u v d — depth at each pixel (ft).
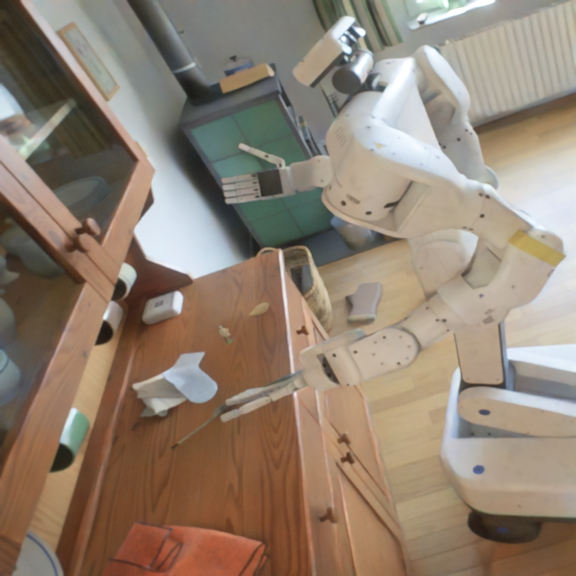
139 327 5.304
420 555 5.627
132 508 3.608
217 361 4.568
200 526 3.339
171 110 10.924
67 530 3.627
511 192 10.569
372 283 9.393
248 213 10.329
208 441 3.878
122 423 4.311
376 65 3.567
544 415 4.675
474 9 11.189
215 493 3.501
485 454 4.917
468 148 3.936
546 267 3.021
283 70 11.611
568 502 4.575
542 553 5.290
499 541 5.433
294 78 11.738
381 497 5.393
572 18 11.392
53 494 3.712
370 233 10.557
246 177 4.911
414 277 9.365
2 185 2.806
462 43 11.379
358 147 2.626
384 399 7.421
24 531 2.030
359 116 2.931
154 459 3.899
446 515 5.879
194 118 9.193
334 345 3.298
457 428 5.421
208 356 4.659
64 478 3.868
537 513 4.796
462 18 11.489
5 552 1.921
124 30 10.319
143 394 4.383
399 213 2.932
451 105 3.840
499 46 11.524
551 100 12.821
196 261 8.524
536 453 4.776
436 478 6.259
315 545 3.068
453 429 5.302
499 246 3.015
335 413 5.168
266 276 5.399
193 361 4.646
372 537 4.494
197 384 4.378
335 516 3.477
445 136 3.917
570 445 4.739
